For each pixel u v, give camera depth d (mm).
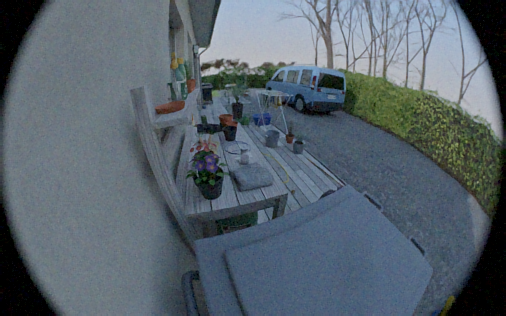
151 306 157
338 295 153
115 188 232
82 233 95
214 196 569
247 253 266
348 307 121
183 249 581
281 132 3447
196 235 598
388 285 121
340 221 317
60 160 84
